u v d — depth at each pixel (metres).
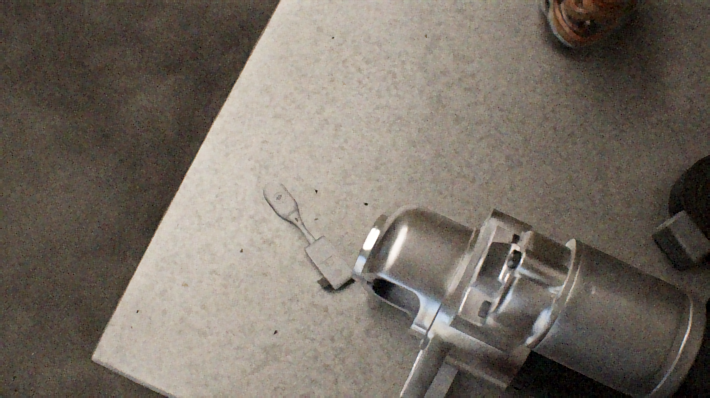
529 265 0.343
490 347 0.413
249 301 0.501
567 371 0.408
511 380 0.422
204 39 1.586
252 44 1.583
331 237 0.518
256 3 1.621
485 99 0.559
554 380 0.413
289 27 0.580
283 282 0.506
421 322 0.428
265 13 1.612
